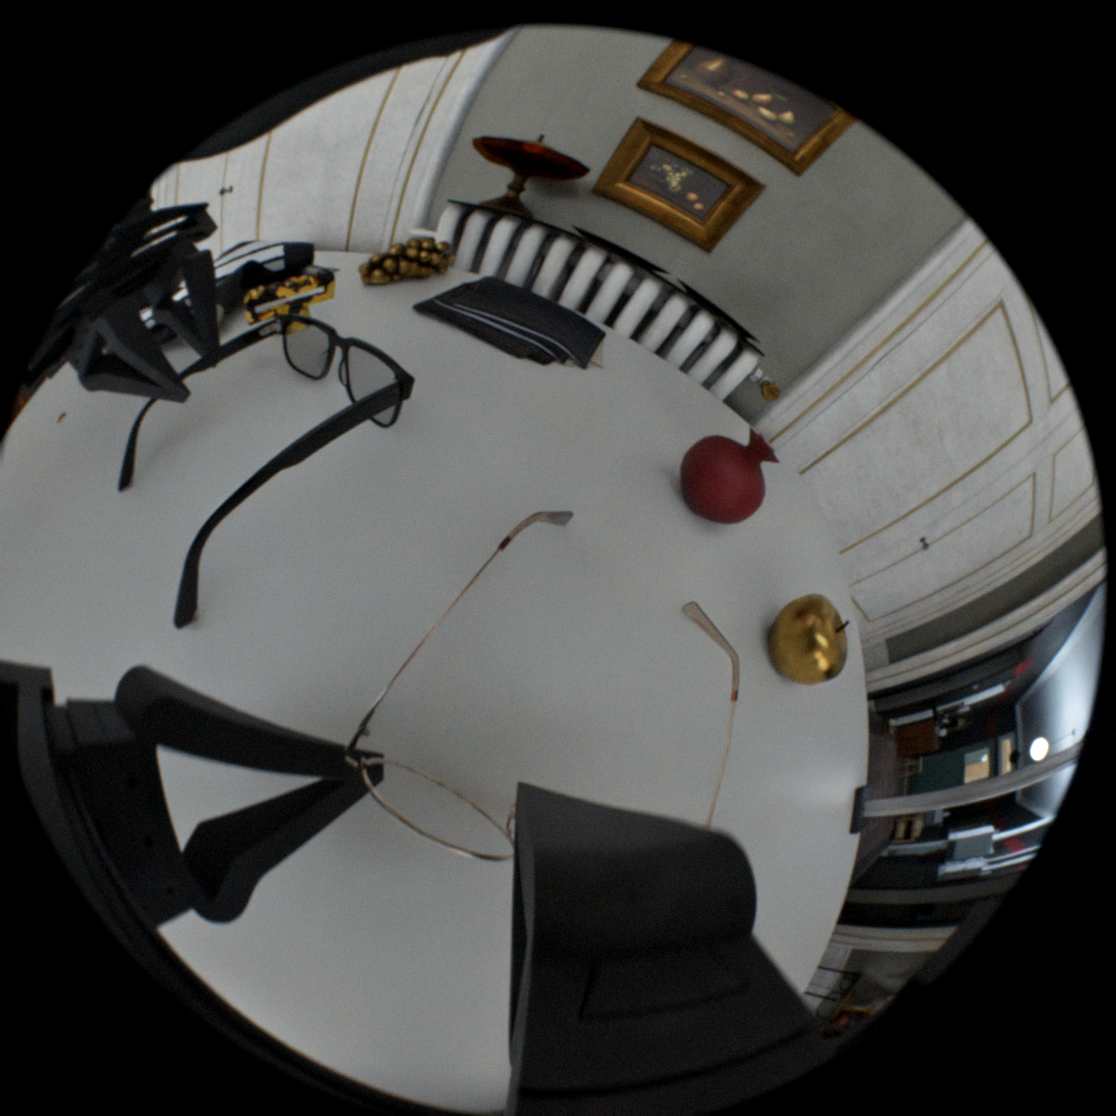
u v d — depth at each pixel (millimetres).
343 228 349
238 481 102
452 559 133
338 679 97
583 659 138
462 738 106
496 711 115
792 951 87
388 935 58
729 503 180
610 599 157
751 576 223
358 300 192
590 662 139
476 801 98
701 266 377
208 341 71
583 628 145
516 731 115
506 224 286
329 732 88
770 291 358
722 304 434
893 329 236
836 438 587
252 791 64
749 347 384
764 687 181
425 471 145
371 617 111
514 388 201
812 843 146
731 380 435
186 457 89
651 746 133
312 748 55
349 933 52
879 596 945
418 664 111
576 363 256
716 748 147
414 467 144
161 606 67
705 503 191
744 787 143
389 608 115
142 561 65
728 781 141
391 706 101
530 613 138
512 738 113
